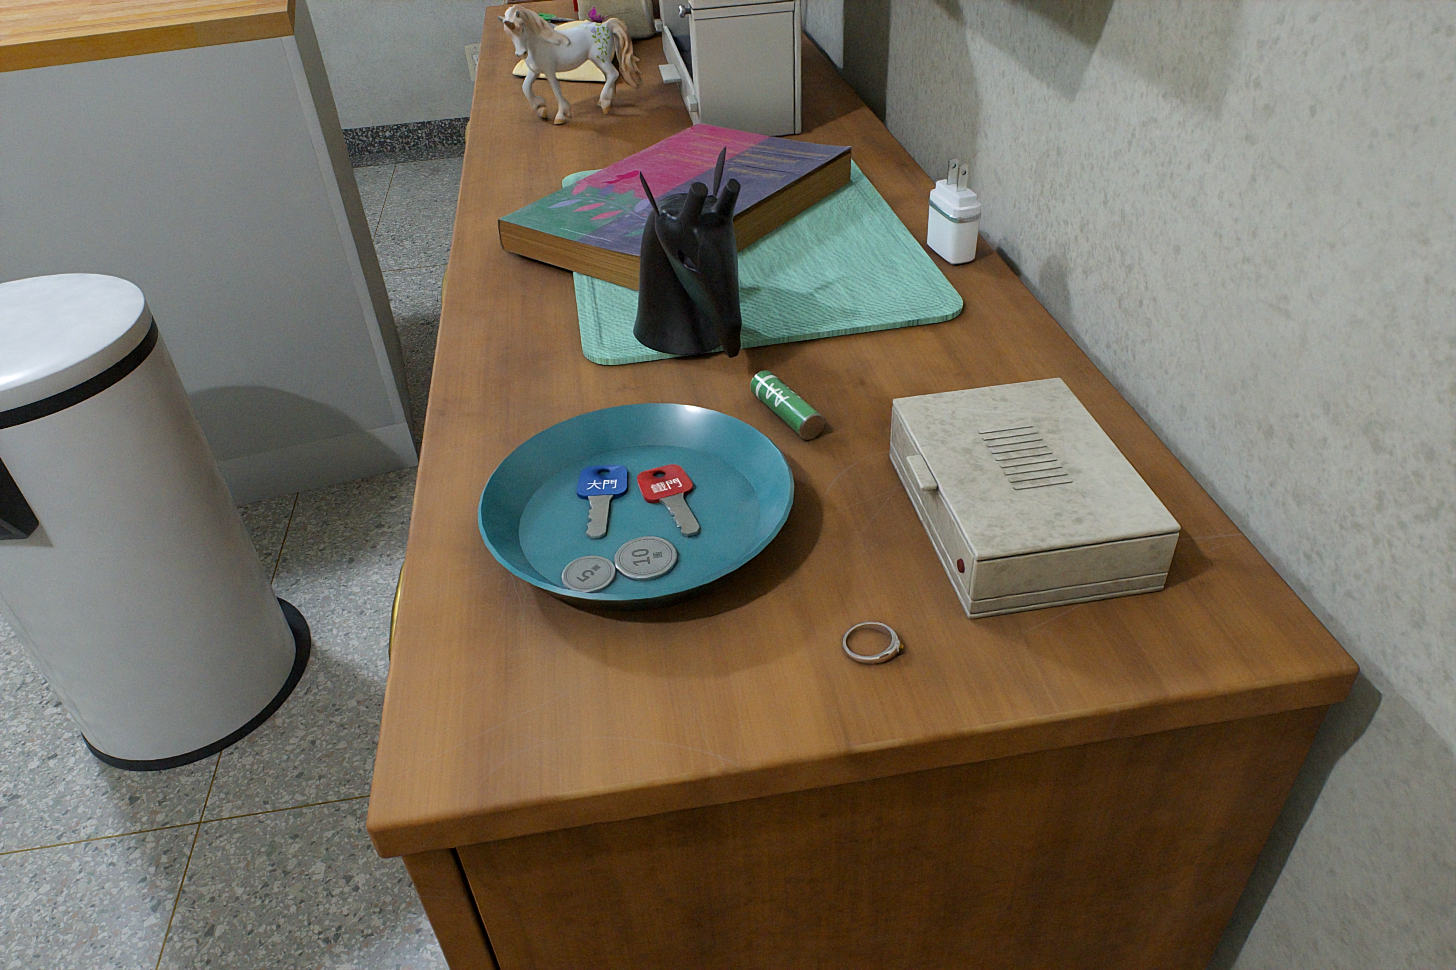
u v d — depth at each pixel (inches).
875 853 15.69
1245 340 17.45
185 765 63.25
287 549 79.53
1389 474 14.56
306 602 74.56
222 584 60.40
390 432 85.00
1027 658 14.81
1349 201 14.62
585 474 18.42
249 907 55.34
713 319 20.55
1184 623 15.20
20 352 49.43
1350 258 14.75
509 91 38.85
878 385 20.89
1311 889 17.68
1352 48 14.18
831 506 17.84
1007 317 22.87
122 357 51.48
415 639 15.77
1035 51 23.90
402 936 53.56
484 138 34.61
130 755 62.56
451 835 13.45
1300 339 16.05
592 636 15.62
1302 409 16.23
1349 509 15.47
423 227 129.29
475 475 19.12
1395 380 14.21
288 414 81.23
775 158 28.56
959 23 28.32
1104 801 15.81
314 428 82.62
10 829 60.16
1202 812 16.44
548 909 15.24
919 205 28.15
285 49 66.71
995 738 14.01
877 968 17.90
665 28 40.26
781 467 17.53
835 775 13.95
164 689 59.92
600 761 13.75
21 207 67.08
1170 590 15.76
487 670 15.17
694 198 18.95
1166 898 17.99
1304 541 16.62
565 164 32.19
